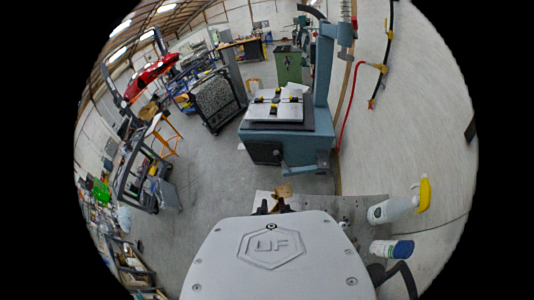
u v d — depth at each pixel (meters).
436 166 0.152
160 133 2.355
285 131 0.983
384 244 0.229
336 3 0.524
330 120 0.998
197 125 2.168
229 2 3.687
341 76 1.085
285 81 2.109
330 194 1.238
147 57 3.423
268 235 0.072
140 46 2.317
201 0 2.559
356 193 0.785
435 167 0.157
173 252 0.938
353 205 0.405
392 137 0.425
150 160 1.563
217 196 1.369
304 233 0.069
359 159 0.800
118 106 1.542
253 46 3.258
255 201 0.468
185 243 1.036
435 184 0.146
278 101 1.025
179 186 1.487
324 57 0.695
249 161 1.581
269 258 0.050
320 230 0.070
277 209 0.164
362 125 0.754
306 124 0.966
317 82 0.892
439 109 0.118
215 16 4.601
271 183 1.394
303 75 2.740
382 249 0.220
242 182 1.438
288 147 1.125
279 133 0.984
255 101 1.060
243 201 1.313
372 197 0.403
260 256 0.052
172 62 2.459
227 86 1.561
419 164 0.242
